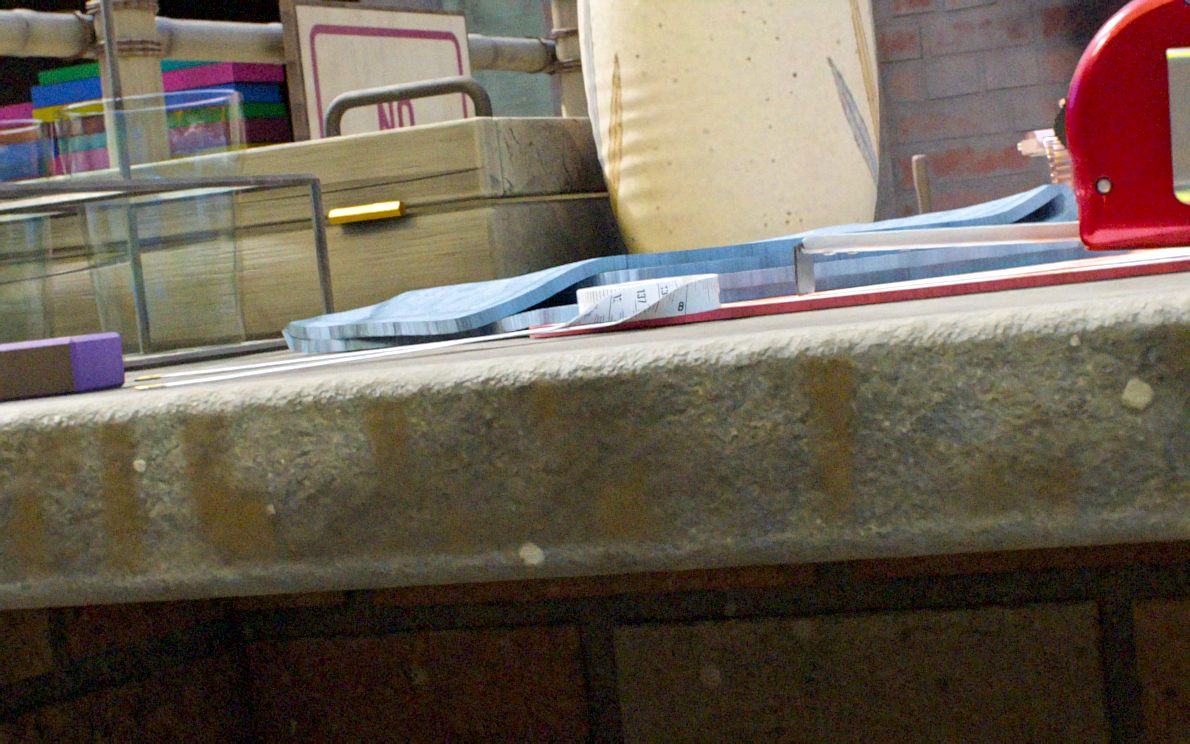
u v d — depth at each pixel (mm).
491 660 1215
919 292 683
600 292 699
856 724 1144
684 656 1174
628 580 1184
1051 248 818
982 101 5752
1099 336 514
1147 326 510
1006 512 524
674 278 714
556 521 564
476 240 1044
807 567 1148
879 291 687
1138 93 692
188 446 601
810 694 1151
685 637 1173
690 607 1176
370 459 582
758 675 1160
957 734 1126
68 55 3507
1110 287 609
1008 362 522
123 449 608
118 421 609
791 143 1047
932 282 729
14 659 1118
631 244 1084
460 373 574
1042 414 519
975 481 526
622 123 1065
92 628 1167
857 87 1065
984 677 1119
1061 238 709
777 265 778
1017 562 1109
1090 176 696
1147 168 693
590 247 1114
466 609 1223
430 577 580
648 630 1180
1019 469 522
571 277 770
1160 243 695
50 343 675
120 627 1185
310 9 3881
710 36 1042
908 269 793
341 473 585
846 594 1146
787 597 1157
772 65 1043
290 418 590
